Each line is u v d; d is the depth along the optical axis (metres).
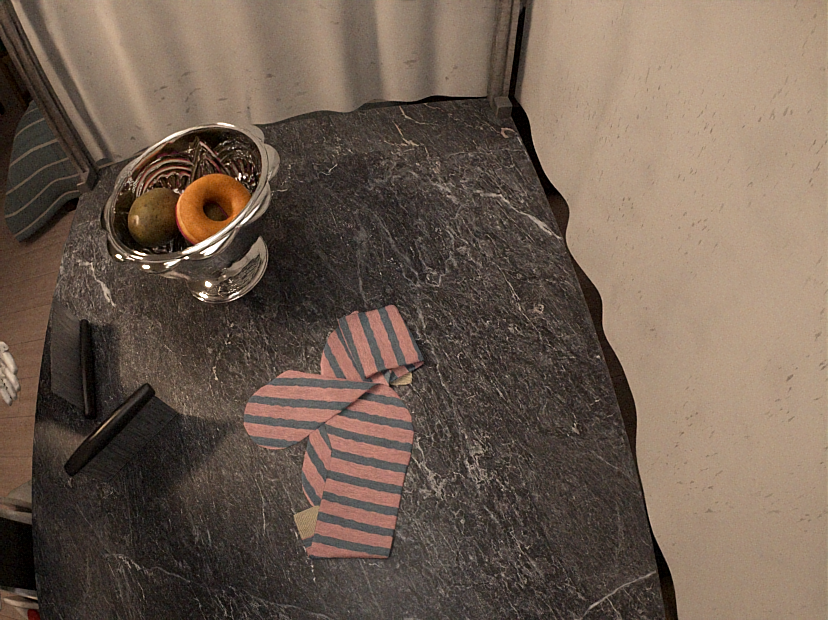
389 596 0.465
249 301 0.645
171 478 0.526
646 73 0.397
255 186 0.616
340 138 0.793
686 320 0.432
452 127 0.801
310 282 0.657
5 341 1.425
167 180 0.605
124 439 0.502
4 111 2.256
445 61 0.778
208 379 0.591
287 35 0.682
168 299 0.649
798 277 0.262
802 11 0.189
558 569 0.472
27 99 2.099
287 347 0.612
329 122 0.815
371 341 0.595
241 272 0.652
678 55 0.345
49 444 0.538
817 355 0.239
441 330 0.620
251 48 0.678
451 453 0.544
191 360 0.603
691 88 0.347
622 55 0.435
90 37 0.576
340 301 0.642
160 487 0.520
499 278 0.655
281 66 0.728
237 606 0.453
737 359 0.340
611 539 0.485
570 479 0.523
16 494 0.808
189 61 0.685
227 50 0.679
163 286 0.660
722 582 0.351
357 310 0.635
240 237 0.523
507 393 0.578
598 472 0.525
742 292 0.339
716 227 0.359
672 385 0.466
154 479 0.524
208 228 0.544
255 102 0.777
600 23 0.473
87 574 0.453
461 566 0.480
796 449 0.259
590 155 0.582
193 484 0.524
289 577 0.474
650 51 0.378
